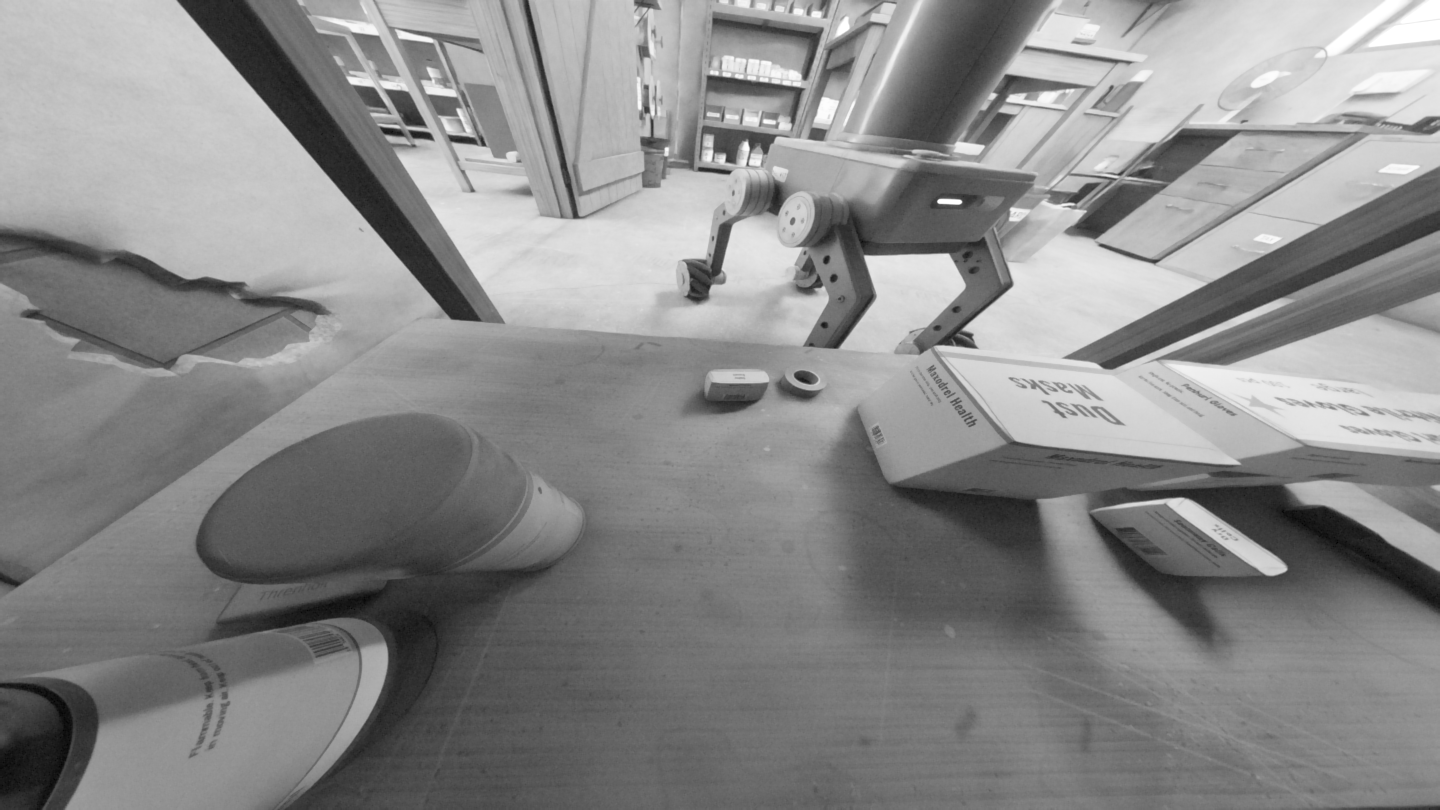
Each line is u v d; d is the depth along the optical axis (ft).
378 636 0.453
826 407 1.126
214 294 1.248
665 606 0.626
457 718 0.489
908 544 0.771
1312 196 4.429
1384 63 4.934
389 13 3.459
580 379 1.115
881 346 2.589
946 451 0.715
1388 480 0.808
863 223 1.355
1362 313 1.307
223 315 1.279
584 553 0.686
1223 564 0.684
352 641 0.417
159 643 0.520
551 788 0.448
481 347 1.199
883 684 0.568
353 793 0.429
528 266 3.128
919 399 0.829
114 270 1.027
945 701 0.558
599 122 4.298
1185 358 1.705
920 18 1.097
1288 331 1.422
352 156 0.875
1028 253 4.942
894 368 1.362
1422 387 2.980
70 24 0.887
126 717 0.235
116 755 0.221
